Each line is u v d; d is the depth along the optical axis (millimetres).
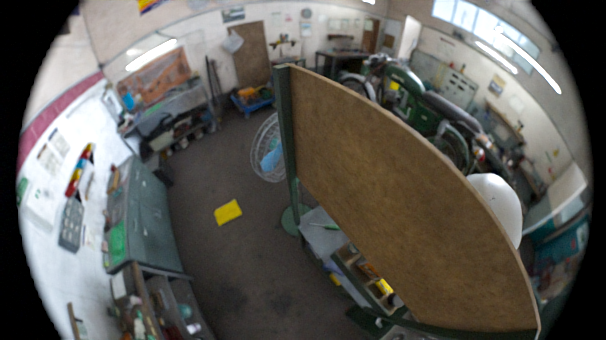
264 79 3060
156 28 1036
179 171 2211
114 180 967
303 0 2011
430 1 1634
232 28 1905
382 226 269
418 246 203
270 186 2059
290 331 1139
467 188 107
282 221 1783
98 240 577
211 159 2335
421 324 261
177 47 1571
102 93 863
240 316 1195
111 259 583
